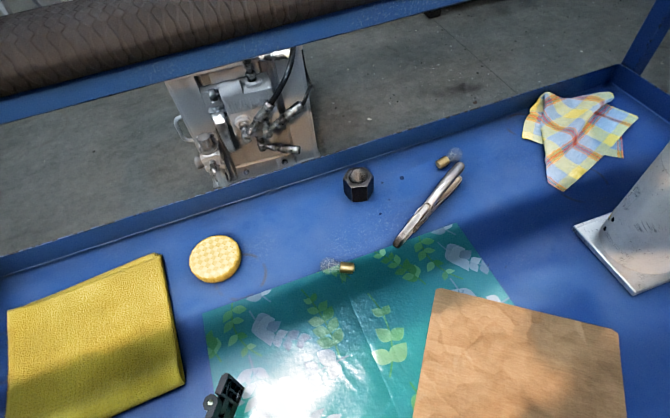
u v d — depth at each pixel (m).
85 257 0.579
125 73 0.291
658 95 0.652
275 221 0.591
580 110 0.661
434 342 0.459
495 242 0.538
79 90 0.289
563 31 1.963
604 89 0.716
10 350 0.486
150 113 1.825
